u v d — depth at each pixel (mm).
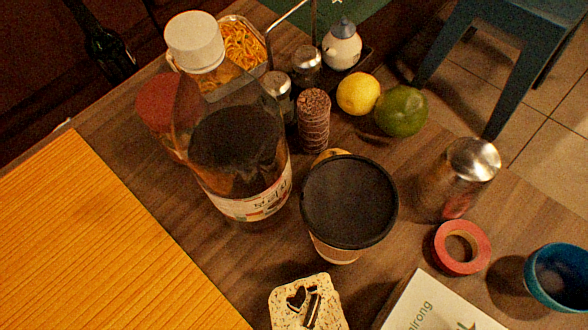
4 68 767
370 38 1266
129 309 445
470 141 391
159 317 439
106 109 581
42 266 474
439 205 431
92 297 453
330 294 402
